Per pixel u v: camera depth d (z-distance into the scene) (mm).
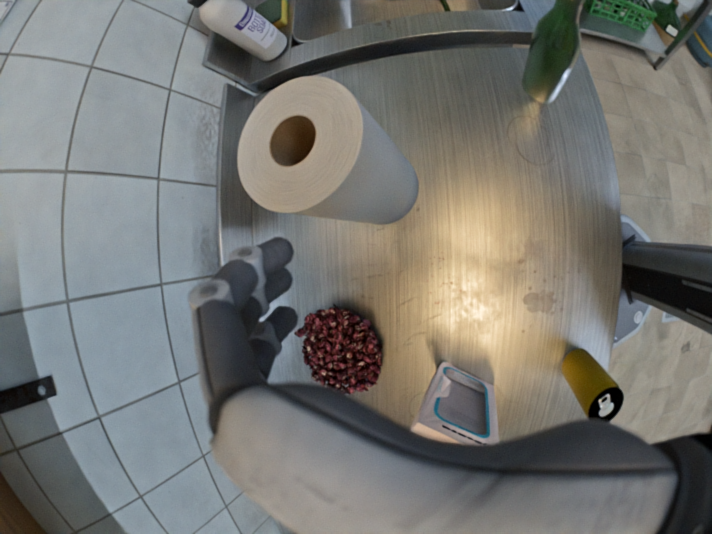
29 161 139
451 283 385
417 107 373
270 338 109
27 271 153
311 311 474
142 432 277
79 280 223
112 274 270
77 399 196
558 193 312
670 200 695
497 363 367
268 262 96
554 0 224
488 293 366
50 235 183
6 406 91
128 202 288
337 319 422
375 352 407
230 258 90
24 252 149
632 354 854
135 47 232
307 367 490
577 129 284
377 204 273
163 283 347
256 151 209
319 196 192
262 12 400
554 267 325
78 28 127
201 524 316
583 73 257
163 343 341
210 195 429
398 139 390
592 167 284
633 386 842
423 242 394
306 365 460
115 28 184
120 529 170
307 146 248
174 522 267
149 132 301
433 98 362
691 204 616
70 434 170
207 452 382
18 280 141
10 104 84
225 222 443
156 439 296
